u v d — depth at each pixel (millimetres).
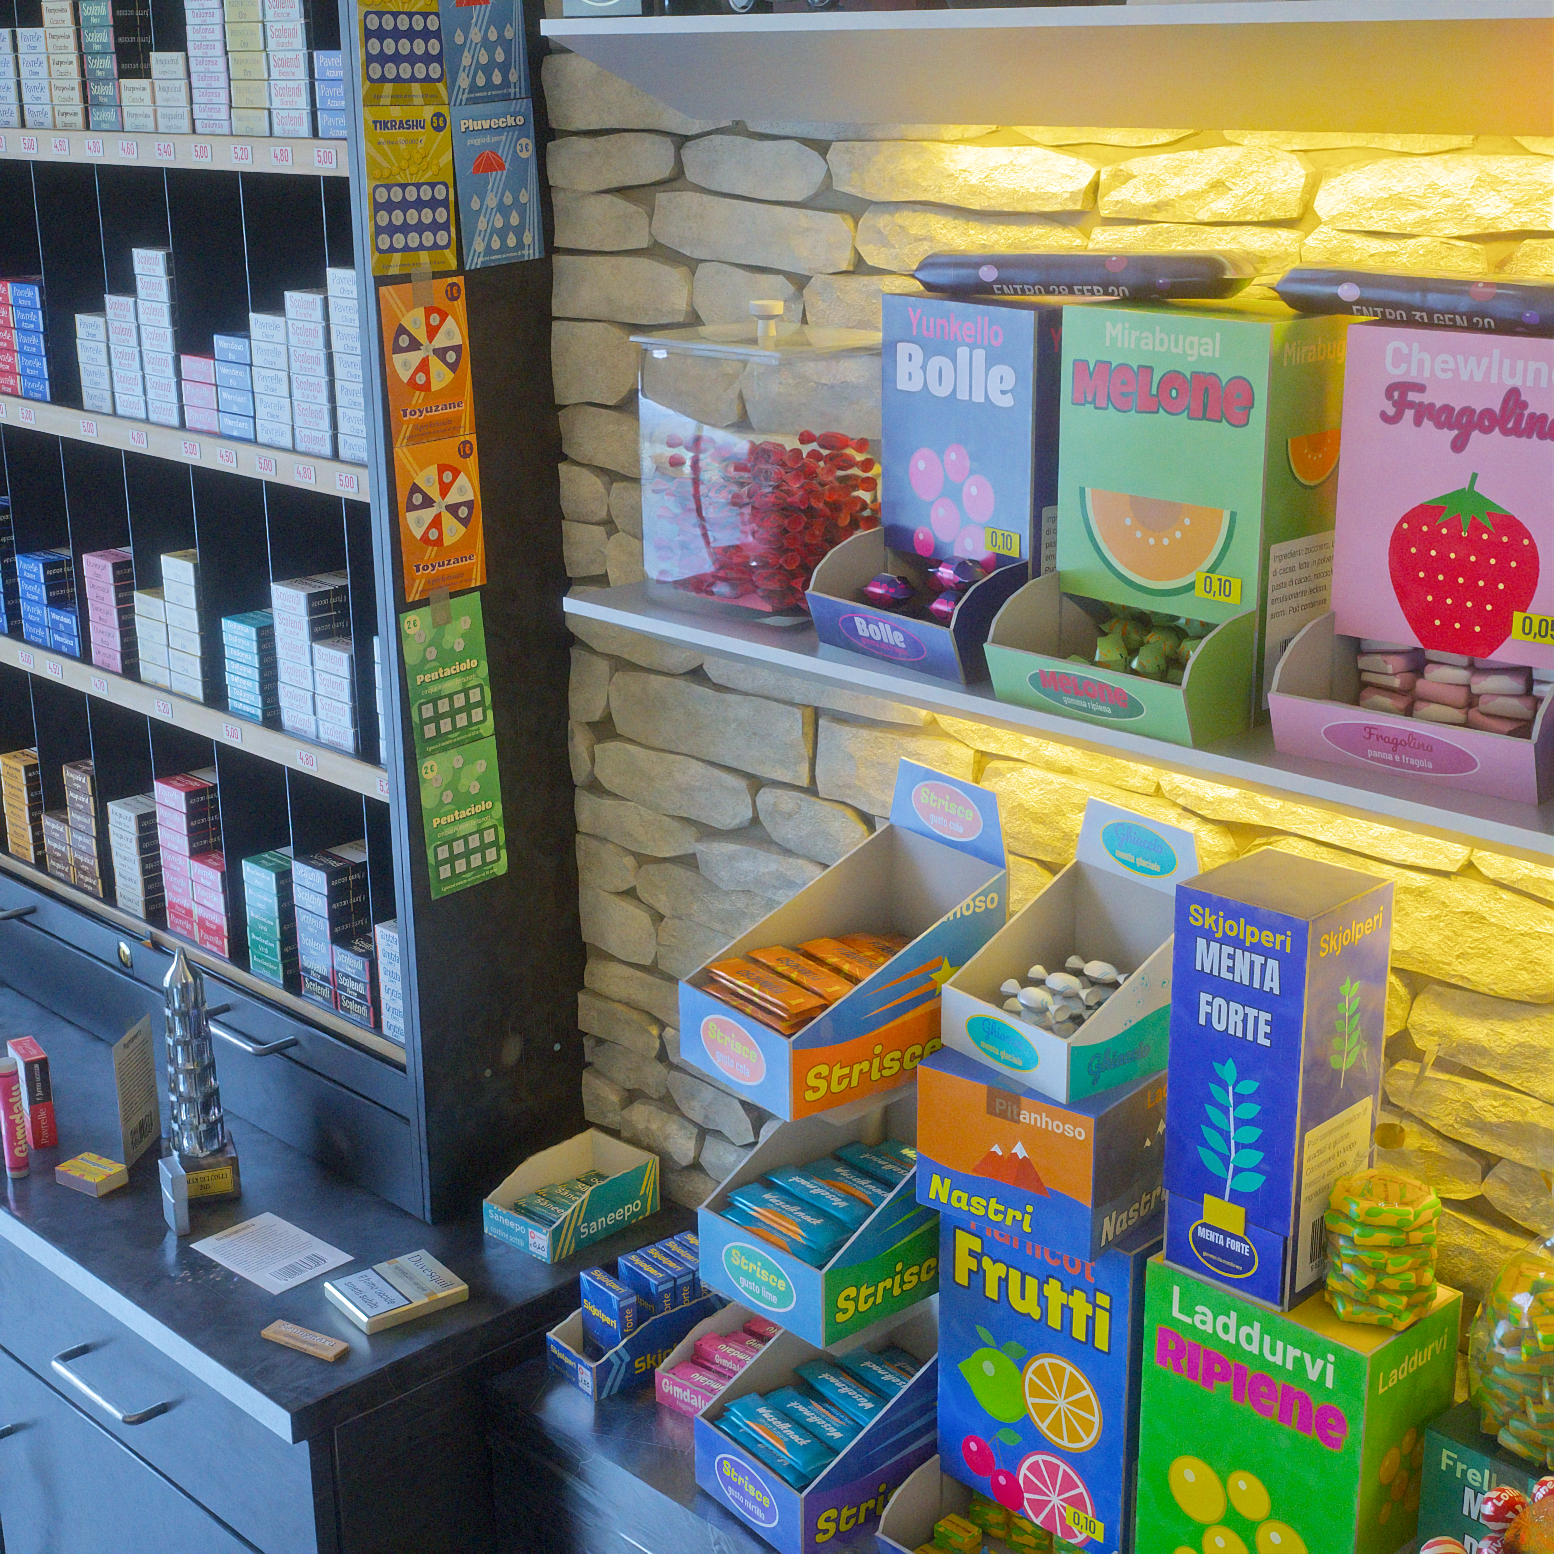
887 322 1430
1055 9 1191
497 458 1833
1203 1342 1390
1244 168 1365
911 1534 1579
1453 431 1174
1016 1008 1456
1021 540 1372
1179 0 1151
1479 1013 1379
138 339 2079
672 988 1930
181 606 2129
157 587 2201
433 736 1845
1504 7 1020
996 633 1317
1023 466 1358
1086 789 1555
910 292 1435
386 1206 1990
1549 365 1133
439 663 1834
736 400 1717
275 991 2139
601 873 1963
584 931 1999
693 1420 1746
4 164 2262
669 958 1919
